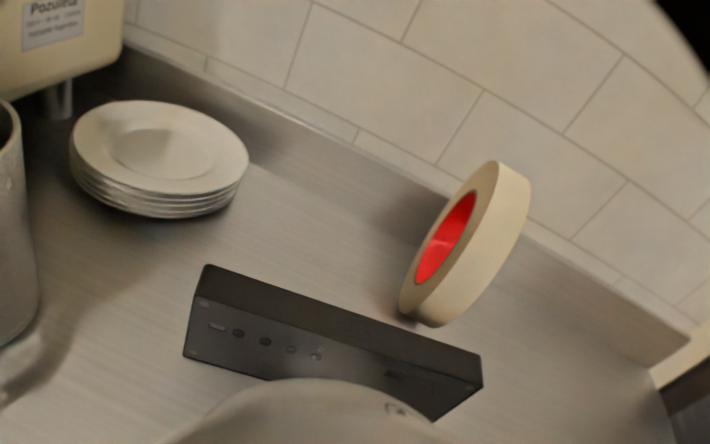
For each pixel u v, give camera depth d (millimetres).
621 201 313
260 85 329
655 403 369
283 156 356
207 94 333
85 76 346
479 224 218
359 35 285
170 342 218
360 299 301
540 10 242
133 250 250
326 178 360
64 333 197
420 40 277
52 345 190
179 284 246
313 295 285
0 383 168
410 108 312
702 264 325
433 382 207
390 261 350
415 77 295
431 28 269
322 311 193
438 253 320
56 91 289
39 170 263
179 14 302
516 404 290
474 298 231
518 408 288
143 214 254
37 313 197
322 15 281
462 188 306
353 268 323
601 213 325
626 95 260
